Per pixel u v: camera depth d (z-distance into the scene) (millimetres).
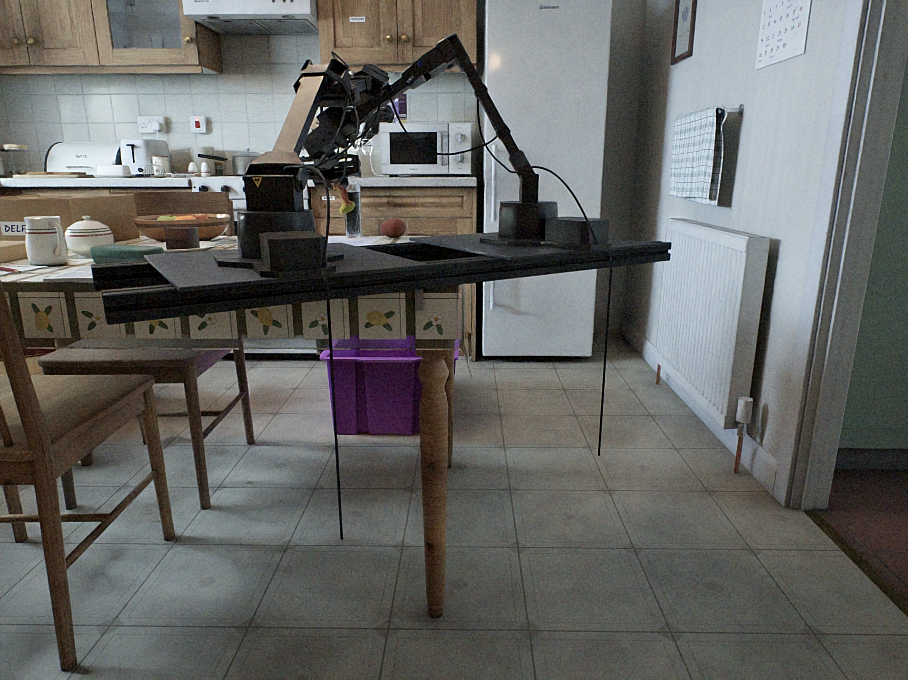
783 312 1822
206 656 1245
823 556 1563
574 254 1210
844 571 1504
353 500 1832
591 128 2811
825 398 1677
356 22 2996
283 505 1805
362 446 2189
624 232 3552
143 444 2208
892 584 1457
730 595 1420
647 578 1480
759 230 1974
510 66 2748
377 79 1398
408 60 3036
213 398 2653
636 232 3407
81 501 1829
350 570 1511
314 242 894
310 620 1344
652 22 3125
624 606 1385
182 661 1232
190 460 2086
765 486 1896
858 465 2012
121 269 1044
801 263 1725
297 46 3316
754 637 1293
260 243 953
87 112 3424
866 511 1768
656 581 1469
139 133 3449
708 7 2398
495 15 2695
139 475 1984
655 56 3073
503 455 2119
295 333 1190
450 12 2977
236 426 2362
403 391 2226
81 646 1271
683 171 2393
